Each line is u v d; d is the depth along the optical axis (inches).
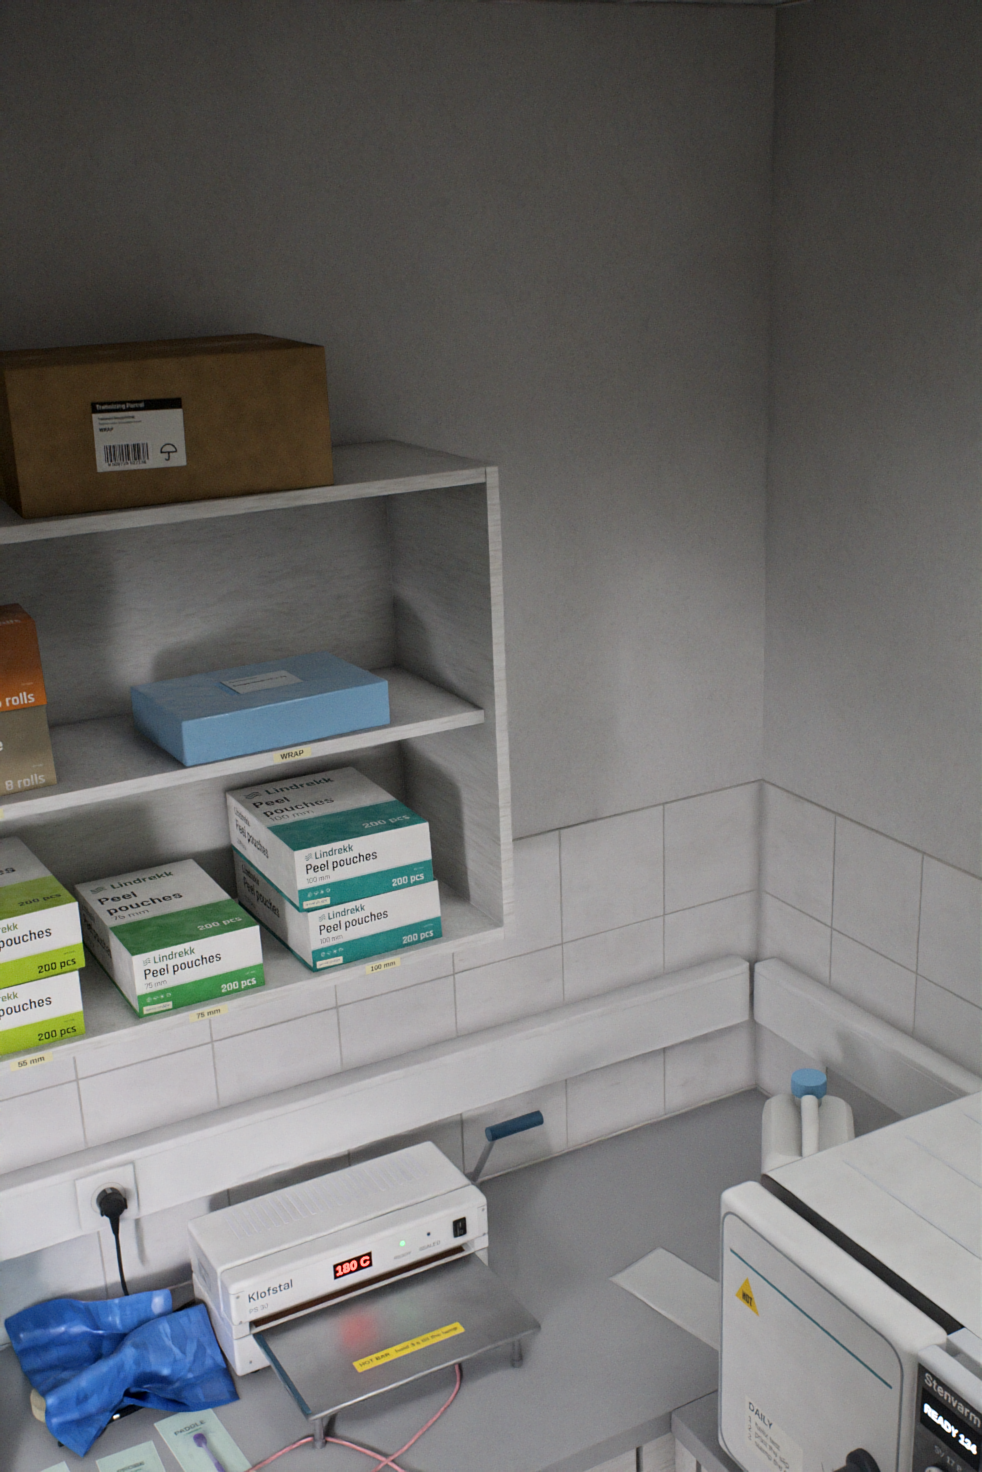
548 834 102.08
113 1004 80.62
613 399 96.03
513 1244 100.54
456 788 89.38
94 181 78.50
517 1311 89.92
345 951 83.73
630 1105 111.82
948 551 90.43
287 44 81.17
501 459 93.48
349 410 88.12
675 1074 113.07
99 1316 92.43
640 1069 111.35
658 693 103.62
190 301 82.33
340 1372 85.76
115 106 78.03
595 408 95.60
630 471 97.99
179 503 72.84
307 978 82.55
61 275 78.95
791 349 98.73
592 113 90.30
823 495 98.75
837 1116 95.02
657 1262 98.19
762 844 110.78
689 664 104.20
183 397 71.72
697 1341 91.51
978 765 91.62
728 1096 115.85
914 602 93.60
